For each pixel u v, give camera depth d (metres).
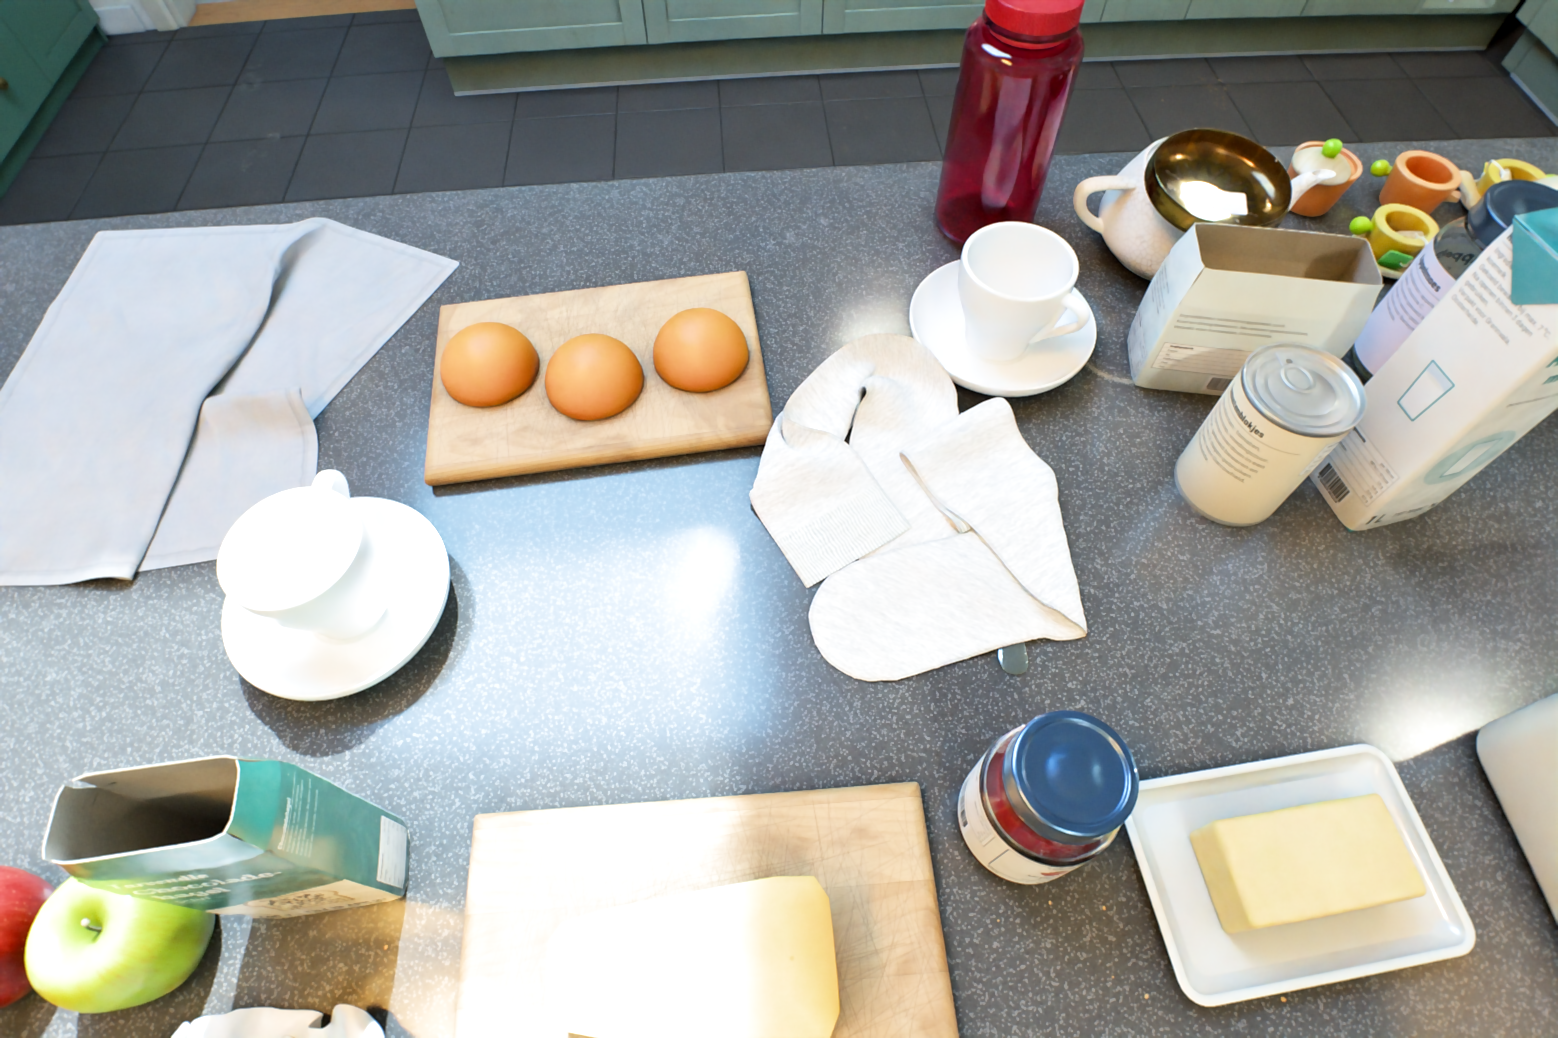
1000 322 0.594
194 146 2.329
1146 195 0.650
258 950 0.447
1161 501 0.589
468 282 0.715
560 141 2.301
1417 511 0.567
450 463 0.595
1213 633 0.536
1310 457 0.505
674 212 0.758
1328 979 0.419
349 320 0.692
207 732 0.511
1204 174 0.642
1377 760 0.480
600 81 2.428
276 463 0.616
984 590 0.543
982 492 0.578
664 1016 0.368
